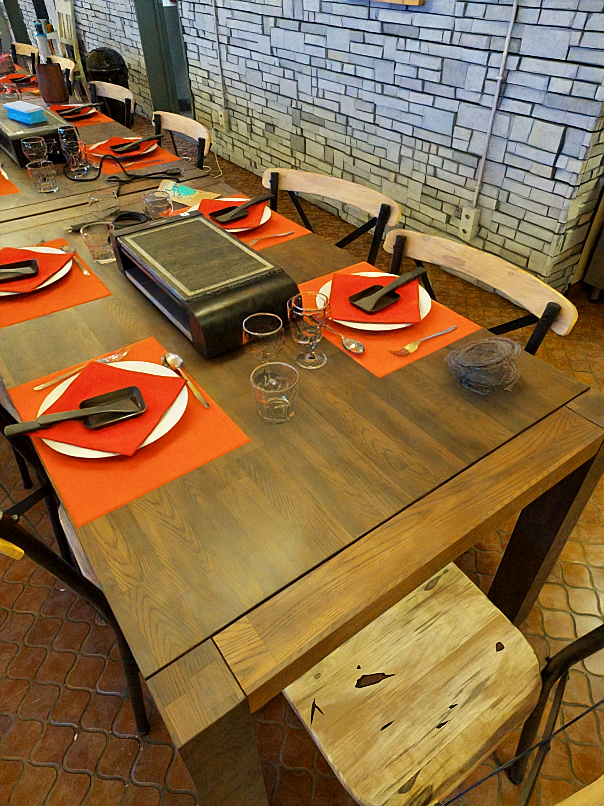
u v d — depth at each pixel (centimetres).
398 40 266.8
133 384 101.7
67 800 118.3
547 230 241.5
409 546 75.7
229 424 94.9
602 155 222.5
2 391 151.3
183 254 120.2
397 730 86.0
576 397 100.3
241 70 381.1
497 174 250.8
